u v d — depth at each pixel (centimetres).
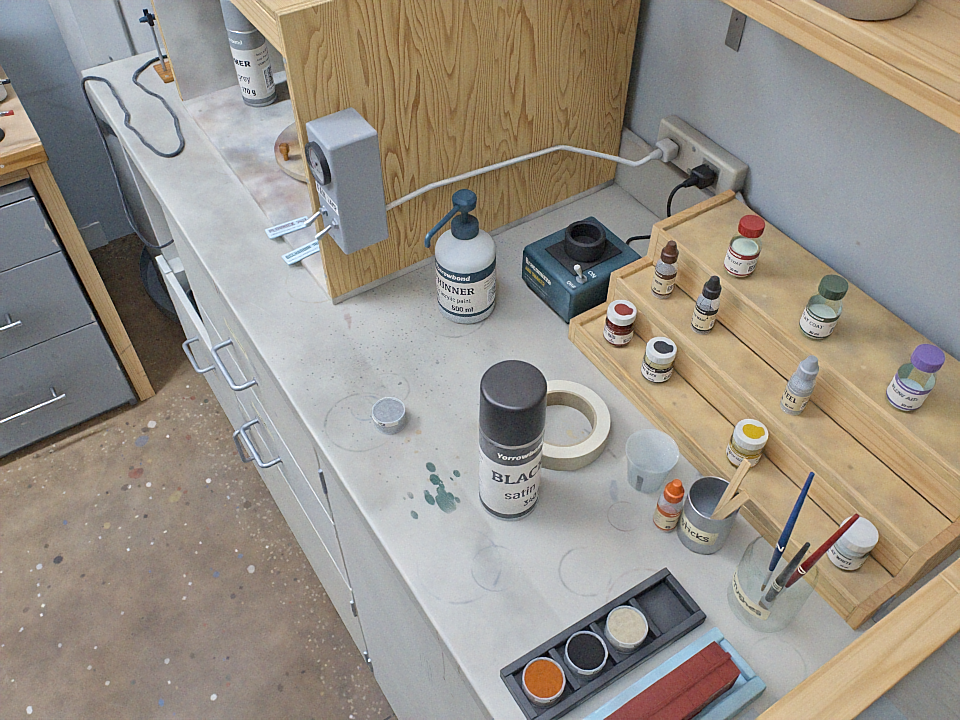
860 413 84.6
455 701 91.2
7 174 159.6
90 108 152.0
